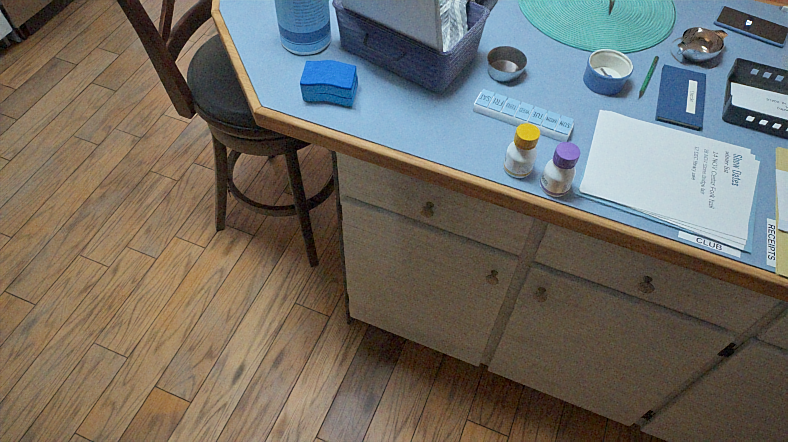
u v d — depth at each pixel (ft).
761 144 3.699
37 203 7.045
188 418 5.648
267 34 4.213
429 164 3.553
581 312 4.204
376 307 5.474
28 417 5.624
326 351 6.058
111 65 8.443
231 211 7.036
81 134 7.683
